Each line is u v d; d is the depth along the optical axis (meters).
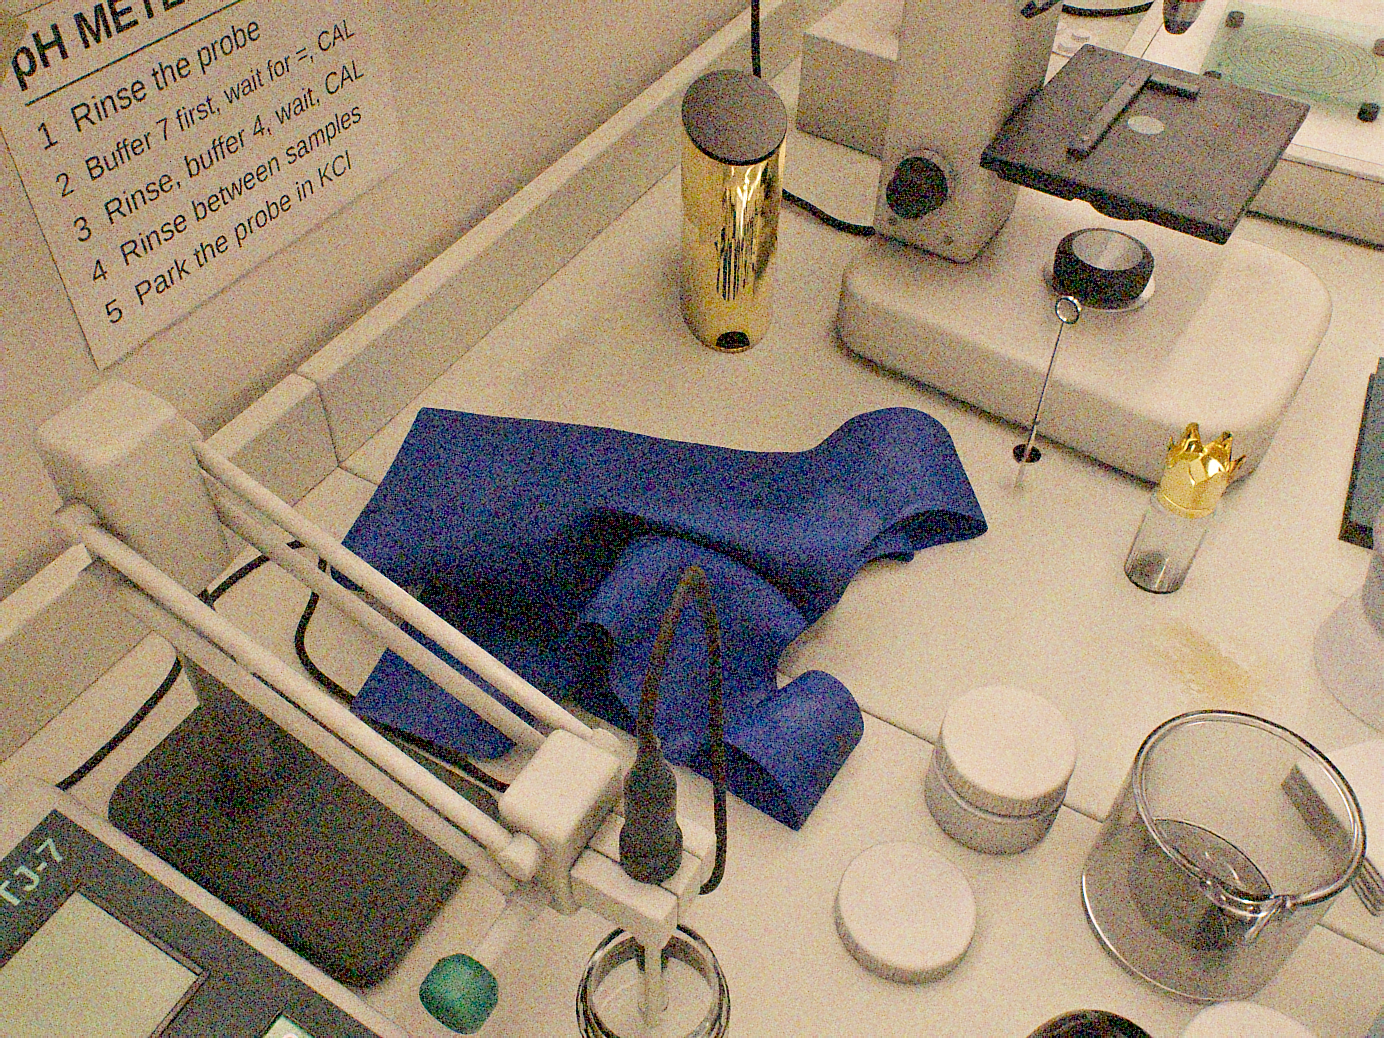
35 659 0.546
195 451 0.409
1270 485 0.686
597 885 0.374
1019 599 0.627
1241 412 0.643
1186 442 0.592
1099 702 0.585
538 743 0.419
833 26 0.887
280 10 0.576
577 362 0.748
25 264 0.512
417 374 0.714
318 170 0.636
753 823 0.539
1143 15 1.073
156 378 0.596
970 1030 0.480
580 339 0.763
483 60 0.722
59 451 0.373
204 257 0.592
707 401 0.726
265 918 0.488
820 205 0.868
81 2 0.490
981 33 0.633
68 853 0.443
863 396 0.731
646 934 0.377
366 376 0.673
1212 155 0.632
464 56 0.705
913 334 0.706
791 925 0.508
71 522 0.381
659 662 0.319
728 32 0.911
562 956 0.497
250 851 0.506
